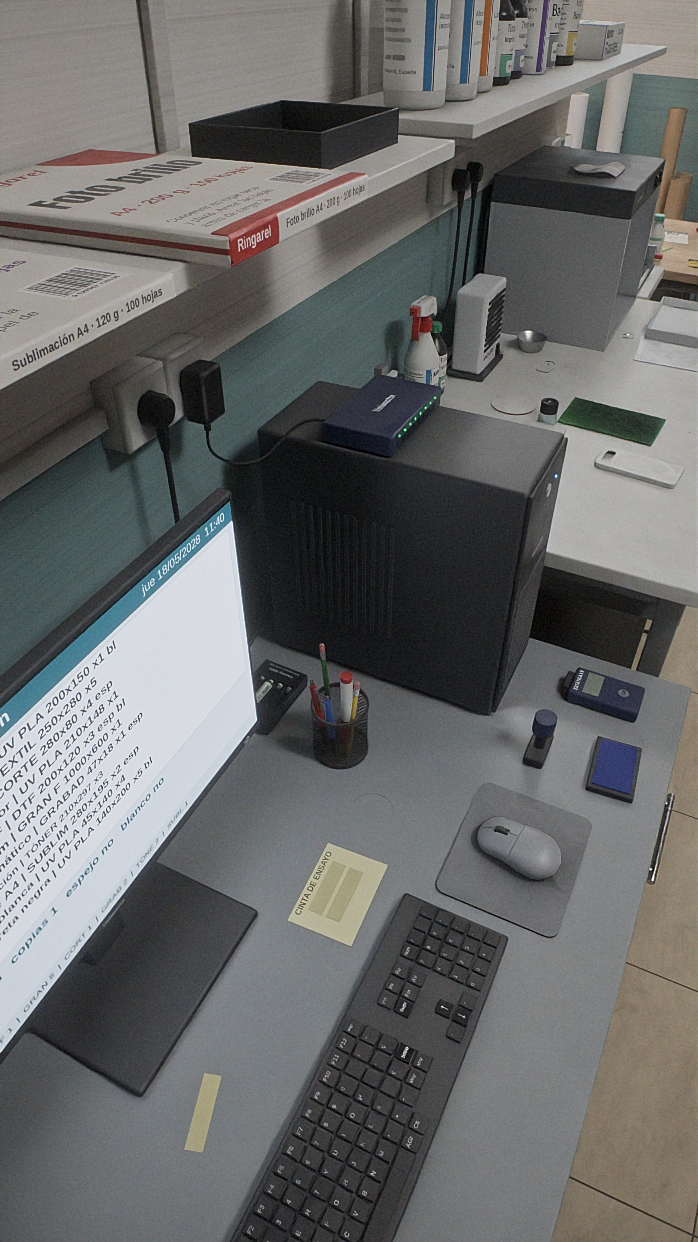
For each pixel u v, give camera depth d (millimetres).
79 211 543
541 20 1320
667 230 2764
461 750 1150
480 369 1714
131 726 756
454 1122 782
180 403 933
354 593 1159
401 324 1581
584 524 1307
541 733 1096
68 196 579
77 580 923
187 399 927
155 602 731
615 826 1050
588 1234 1287
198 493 1102
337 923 947
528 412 1606
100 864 777
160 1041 831
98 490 909
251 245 516
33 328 389
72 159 688
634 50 1863
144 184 604
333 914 955
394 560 1085
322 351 1309
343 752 1100
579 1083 809
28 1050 832
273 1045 840
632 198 1628
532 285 1835
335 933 937
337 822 1057
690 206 4043
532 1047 837
